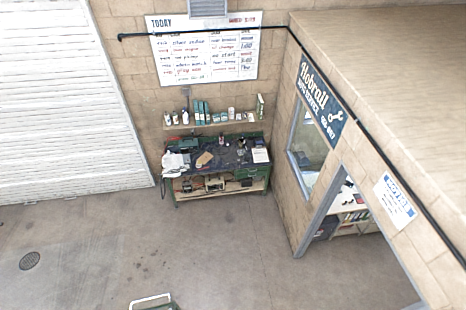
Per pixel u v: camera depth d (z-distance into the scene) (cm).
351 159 188.0
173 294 322.9
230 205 410.8
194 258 353.4
